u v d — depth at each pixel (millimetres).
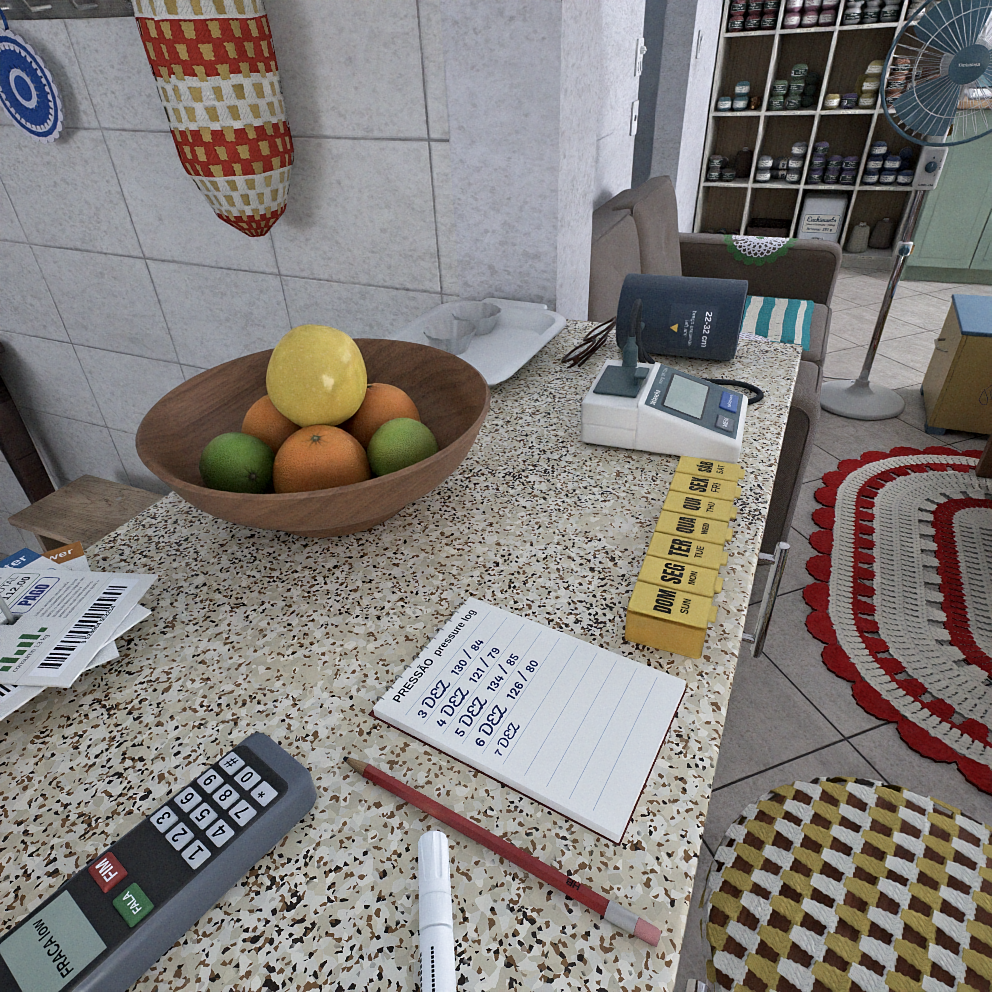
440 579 488
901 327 3426
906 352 3174
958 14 2020
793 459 1584
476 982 282
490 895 309
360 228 1000
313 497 426
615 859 320
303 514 441
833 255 2521
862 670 1640
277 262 1098
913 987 527
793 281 2606
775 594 673
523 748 362
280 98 895
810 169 4352
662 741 371
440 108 860
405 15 821
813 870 597
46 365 1521
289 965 290
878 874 593
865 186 4021
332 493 427
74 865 330
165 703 406
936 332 3353
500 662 412
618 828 325
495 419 689
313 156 970
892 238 4366
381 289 1041
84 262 1290
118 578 463
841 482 2300
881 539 2044
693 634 410
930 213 3772
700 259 2701
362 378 523
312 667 424
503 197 887
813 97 4159
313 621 458
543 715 379
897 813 638
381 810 345
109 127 1097
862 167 3974
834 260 2527
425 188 924
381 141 916
